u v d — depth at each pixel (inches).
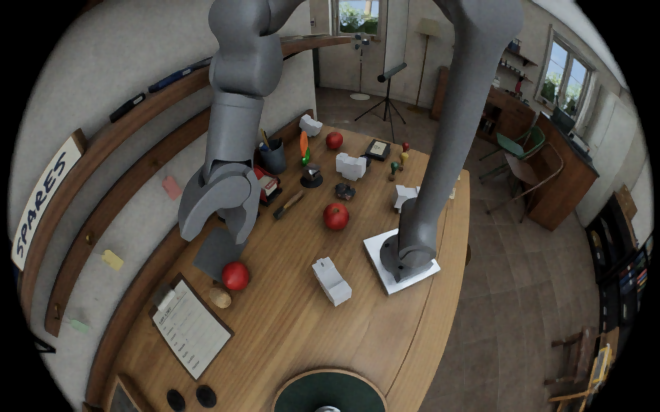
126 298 11.39
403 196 18.46
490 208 59.14
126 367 8.51
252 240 18.88
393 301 14.96
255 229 19.68
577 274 35.40
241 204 10.19
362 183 23.31
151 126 11.09
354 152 27.19
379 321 14.02
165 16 6.14
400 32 55.21
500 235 51.93
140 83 8.23
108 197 8.82
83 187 6.58
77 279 6.22
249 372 11.38
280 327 13.87
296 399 9.57
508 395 21.06
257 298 15.33
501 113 72.78
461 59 4.50
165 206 15.28
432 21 59.36
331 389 10.10
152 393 7.84
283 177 24.35
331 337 13.40
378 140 28.02
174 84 6.56
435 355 11.75
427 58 85.99
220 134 7.57
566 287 34.42
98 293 8.52
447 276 15.87
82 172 3.53
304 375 10.77
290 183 23.63
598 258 31.48
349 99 116.45
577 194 33.49
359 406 9.17
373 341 13.05
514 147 55.43
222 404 9.21
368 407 9.07
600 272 27.41
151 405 6.82
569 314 27.71
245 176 9.47
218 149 7.90
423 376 10.81
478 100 5.32
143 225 13.31
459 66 4.79
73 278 5.52
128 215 11.53
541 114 47.91
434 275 16.07
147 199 13.13
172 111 12.33
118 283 11.00
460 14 3.00
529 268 43.04
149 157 11.57
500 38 2.87
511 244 49.39
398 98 115.76
